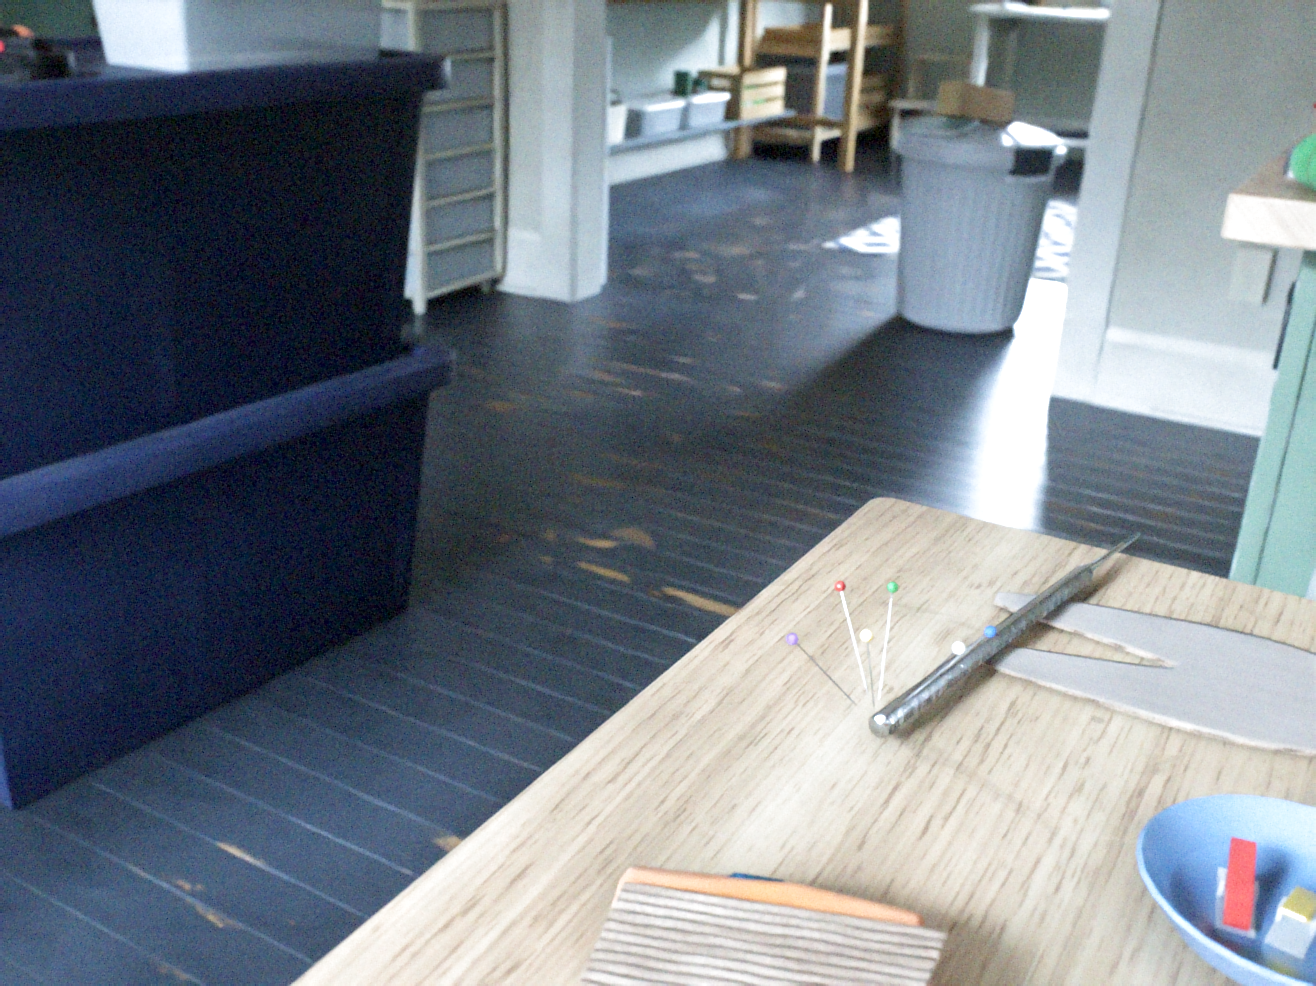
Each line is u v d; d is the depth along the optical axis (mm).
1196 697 480
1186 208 2993
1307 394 981
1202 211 2978
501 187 3875
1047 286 4325
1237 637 524
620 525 2445
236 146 1580
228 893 1481
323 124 1677
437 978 342
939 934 331
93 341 1513
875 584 562
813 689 481
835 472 2730
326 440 1816
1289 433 998
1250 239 922
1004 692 484
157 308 1567
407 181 1836
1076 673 492
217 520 1703
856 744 449
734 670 491
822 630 522
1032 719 468
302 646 1928
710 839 398
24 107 1316
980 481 2715
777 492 2619
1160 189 3009
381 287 1867
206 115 1531
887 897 377
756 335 3659
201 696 1790
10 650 1512
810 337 3660
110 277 1502
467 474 2646
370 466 1910
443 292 3754
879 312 3938
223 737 1763
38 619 1529
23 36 1444
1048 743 454
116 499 1559
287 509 1801
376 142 1762
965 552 595
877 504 642
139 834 1570
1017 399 3222
